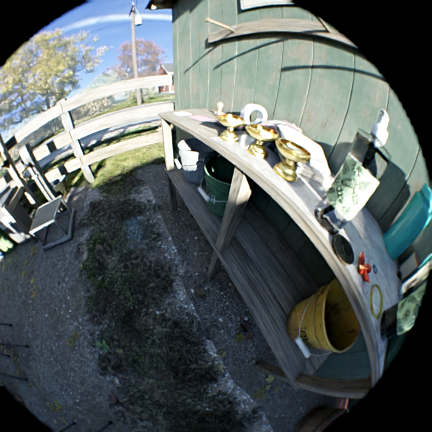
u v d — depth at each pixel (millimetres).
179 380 551
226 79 538
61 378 388
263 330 415
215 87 648
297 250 593
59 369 438
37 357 417
